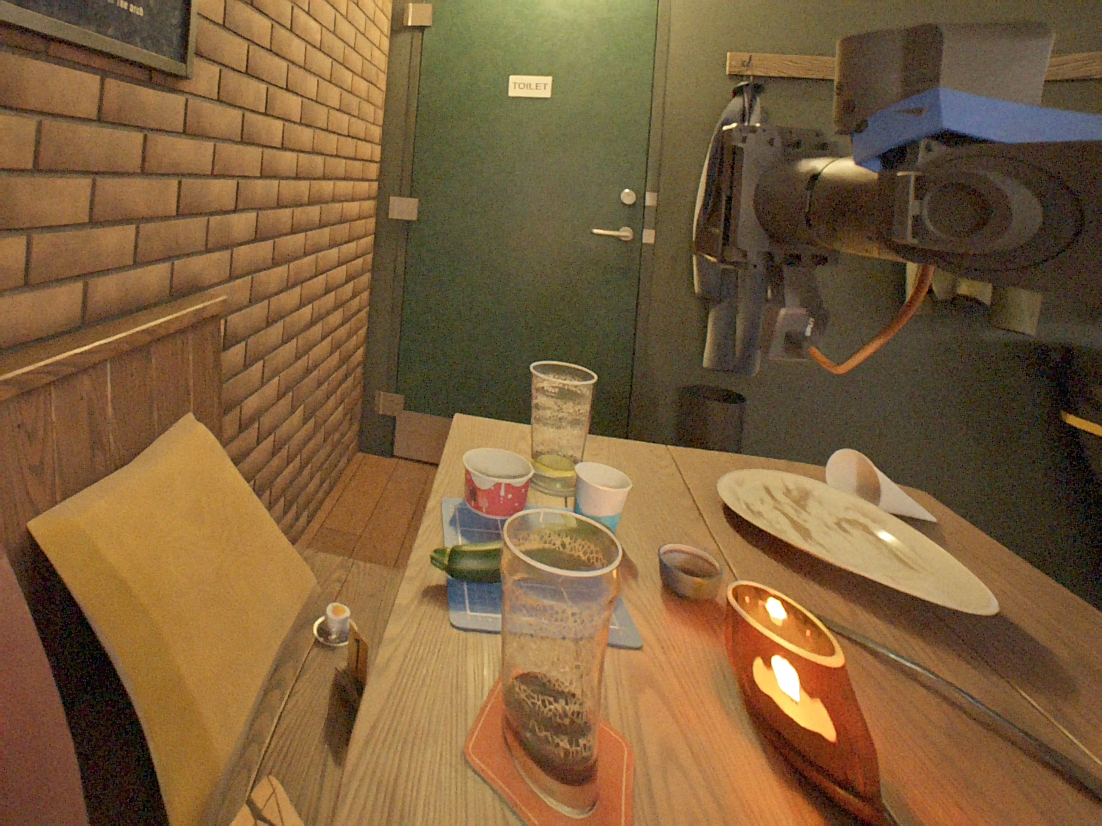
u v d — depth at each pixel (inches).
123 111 37.55
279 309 63.80
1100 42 80.53
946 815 19.88
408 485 91.00
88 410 32.86
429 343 98.69
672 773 17.84
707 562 24.95
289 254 65.32
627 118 92.74
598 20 94.20
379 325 100.58
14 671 22.87
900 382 82.88
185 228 45.20
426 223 99.43
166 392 39.98
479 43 98.37
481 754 17.11
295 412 70.91
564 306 93.98
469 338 97.21
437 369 98.25
